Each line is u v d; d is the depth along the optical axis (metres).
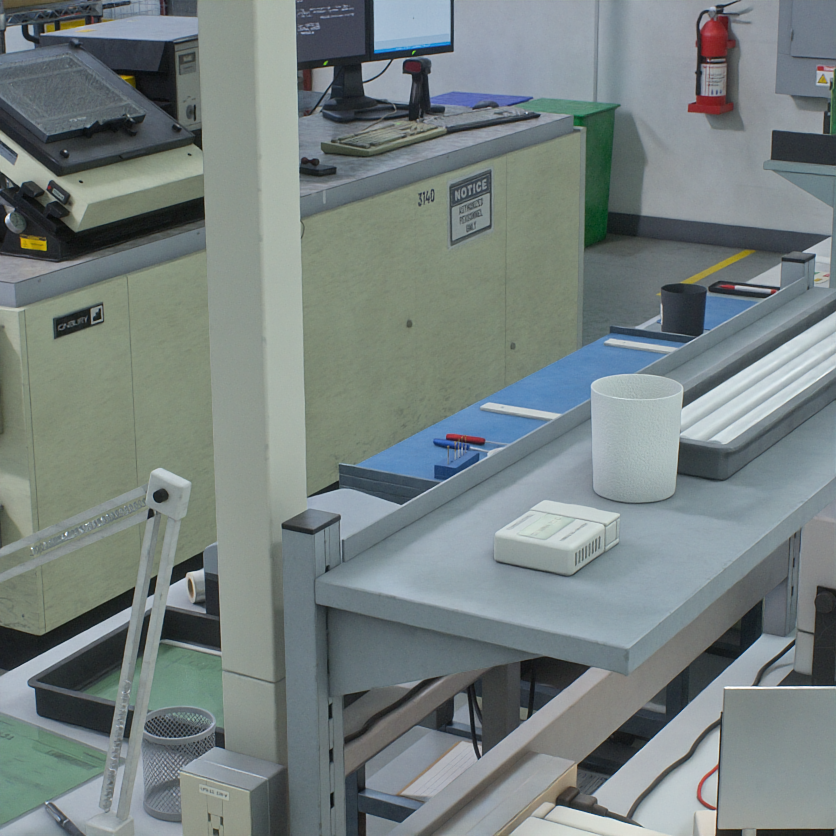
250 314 1.568
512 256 6.265
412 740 4.341
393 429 5.781
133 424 4.725
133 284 4.648
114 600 4.854
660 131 9.071
